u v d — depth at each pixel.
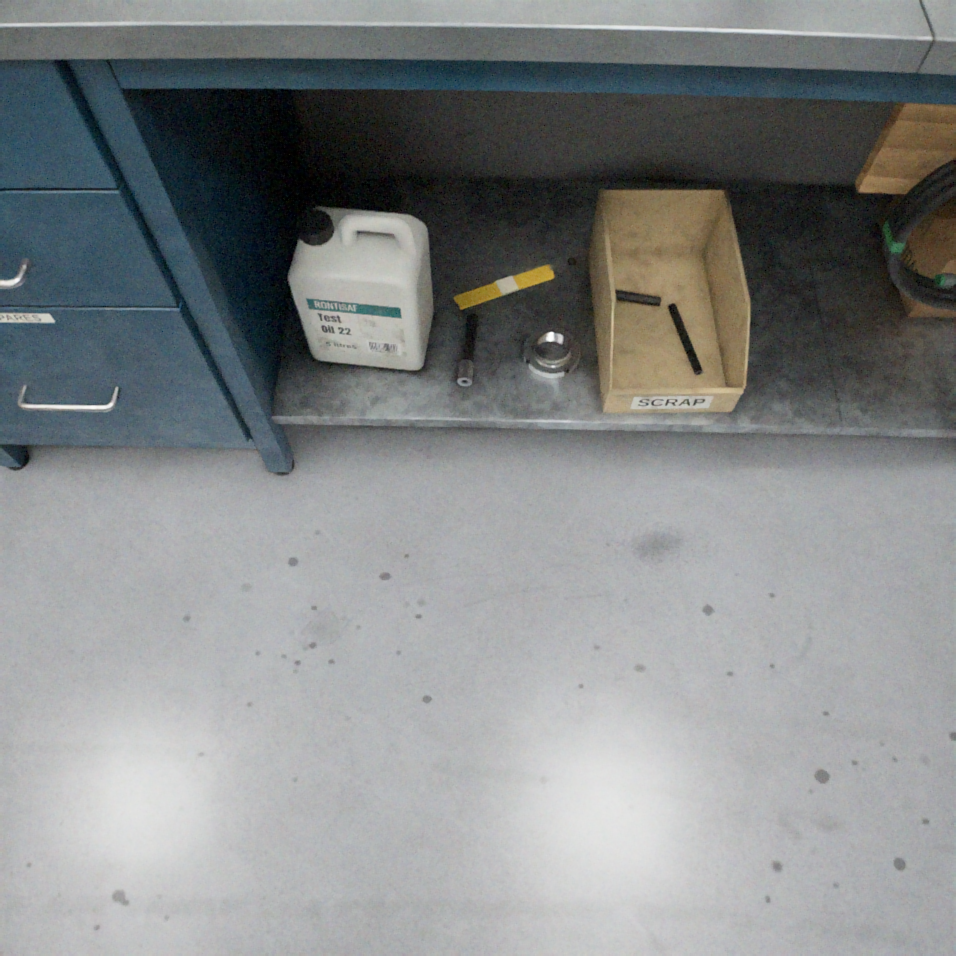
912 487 1.483
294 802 1.246
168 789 1.253
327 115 1.471
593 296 1.417
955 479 1.490
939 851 1.215
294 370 1.370
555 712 1.307
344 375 1.365
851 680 1.329
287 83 0.751
